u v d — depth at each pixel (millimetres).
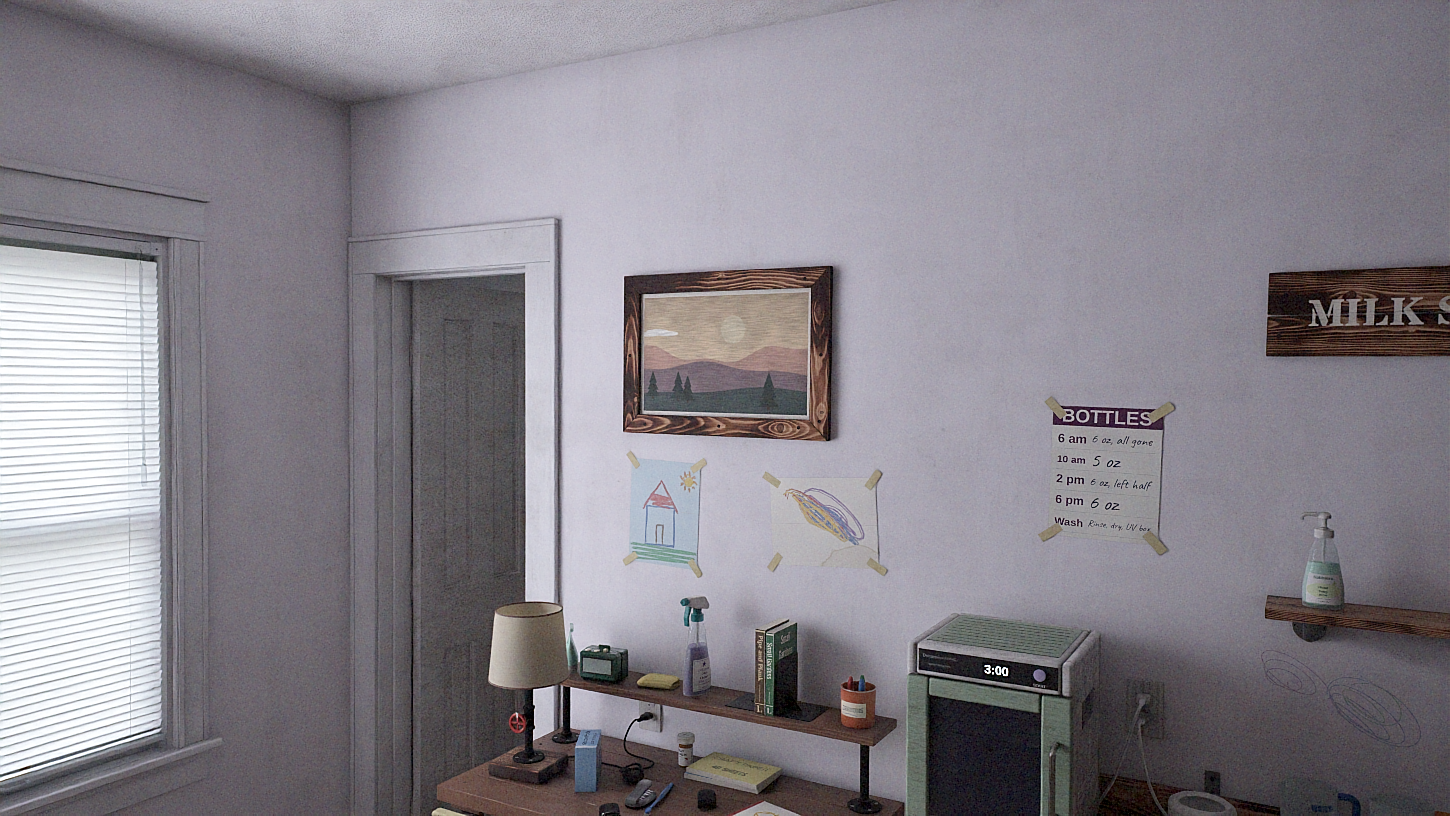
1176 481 2060
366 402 3220
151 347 2718
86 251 2650
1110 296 2114
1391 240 1873
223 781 2913
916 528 2336
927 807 1966
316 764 3184
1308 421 1944
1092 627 2149
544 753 2545
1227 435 2013
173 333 2734
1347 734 1928
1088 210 2131
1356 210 1898
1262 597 1990
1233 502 2011
